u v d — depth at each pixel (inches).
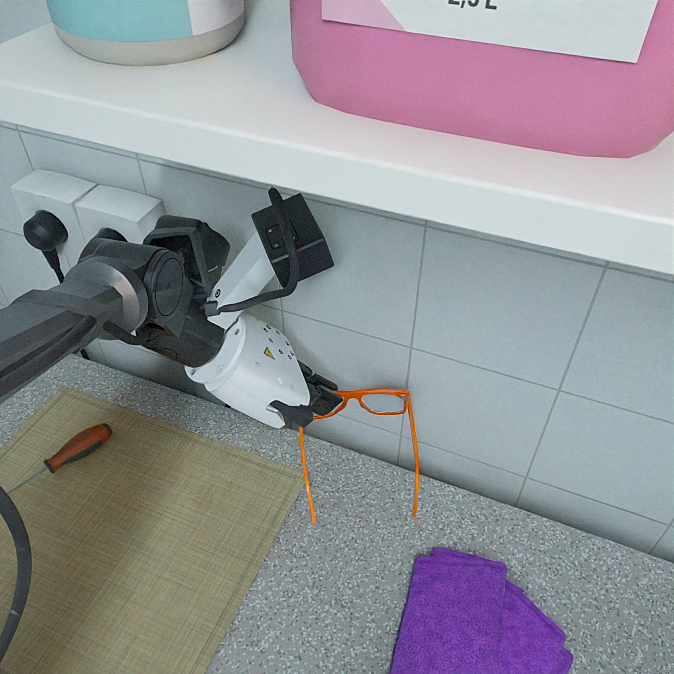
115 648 22.34
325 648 22.45
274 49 11.62
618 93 7.95
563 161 8.65
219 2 10.84
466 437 27.86
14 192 26.26
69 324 13.89
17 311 13.71
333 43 8.96
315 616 23.24
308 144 9.00
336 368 28.28
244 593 23.72
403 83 8.88
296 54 9.62
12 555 24.83
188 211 25.45
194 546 25.07
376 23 8.48
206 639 22.54
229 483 27.15
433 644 21.47
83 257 17.21
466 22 8.03
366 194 9.07
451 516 26.19
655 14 7.31
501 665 21.38
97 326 14.30
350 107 9.60
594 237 8.13
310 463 28.05
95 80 10.55
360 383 28.31
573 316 21.47
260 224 19.90
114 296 15.64
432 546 25.23
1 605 23.44
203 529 25.60
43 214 26.14
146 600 23.54
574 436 25.19
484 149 8.90
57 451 28.35
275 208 18.11
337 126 9.41
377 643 22.57
